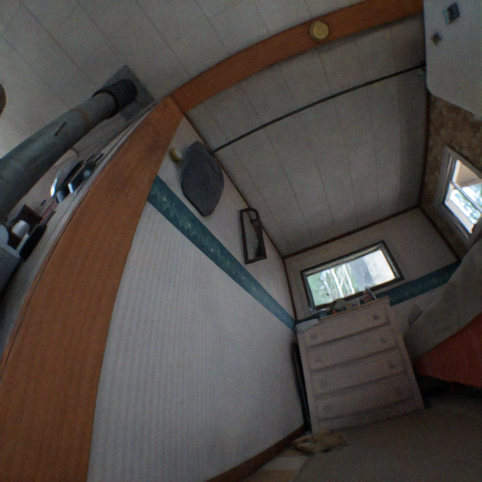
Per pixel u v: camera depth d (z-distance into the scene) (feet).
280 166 6.468
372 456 1.835
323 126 5.437
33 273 1.541
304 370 5.253
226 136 5.664
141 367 1.637
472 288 1.767
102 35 3.235
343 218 8.300
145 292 2.063
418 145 5.638
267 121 5.360
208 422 1.992
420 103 4.548
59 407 0.894
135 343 1.700
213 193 4.138
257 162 6.342
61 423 0.851
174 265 2.672
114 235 1.916
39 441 0.695
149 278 2.190
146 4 2.913
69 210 2.127
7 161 1.532
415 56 3.581
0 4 2.138
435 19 1.485
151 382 1.650
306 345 5.609
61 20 2.757
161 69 4.088
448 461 1.085
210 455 1.747
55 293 1.207
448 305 2.394
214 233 4.138
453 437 1.461
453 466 0.988
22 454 0.594
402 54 3.617
